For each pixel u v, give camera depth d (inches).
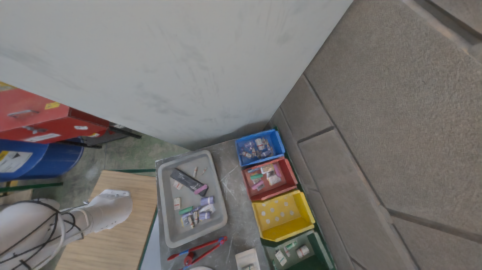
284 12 7.25
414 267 8.56
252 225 20.71
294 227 18.58
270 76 12.63
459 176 5.86
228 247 19.65
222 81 11.26
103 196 24.08
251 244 19.83
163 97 11.00
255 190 22.28
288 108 19.05
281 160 22.22
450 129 5.75
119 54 6.82
